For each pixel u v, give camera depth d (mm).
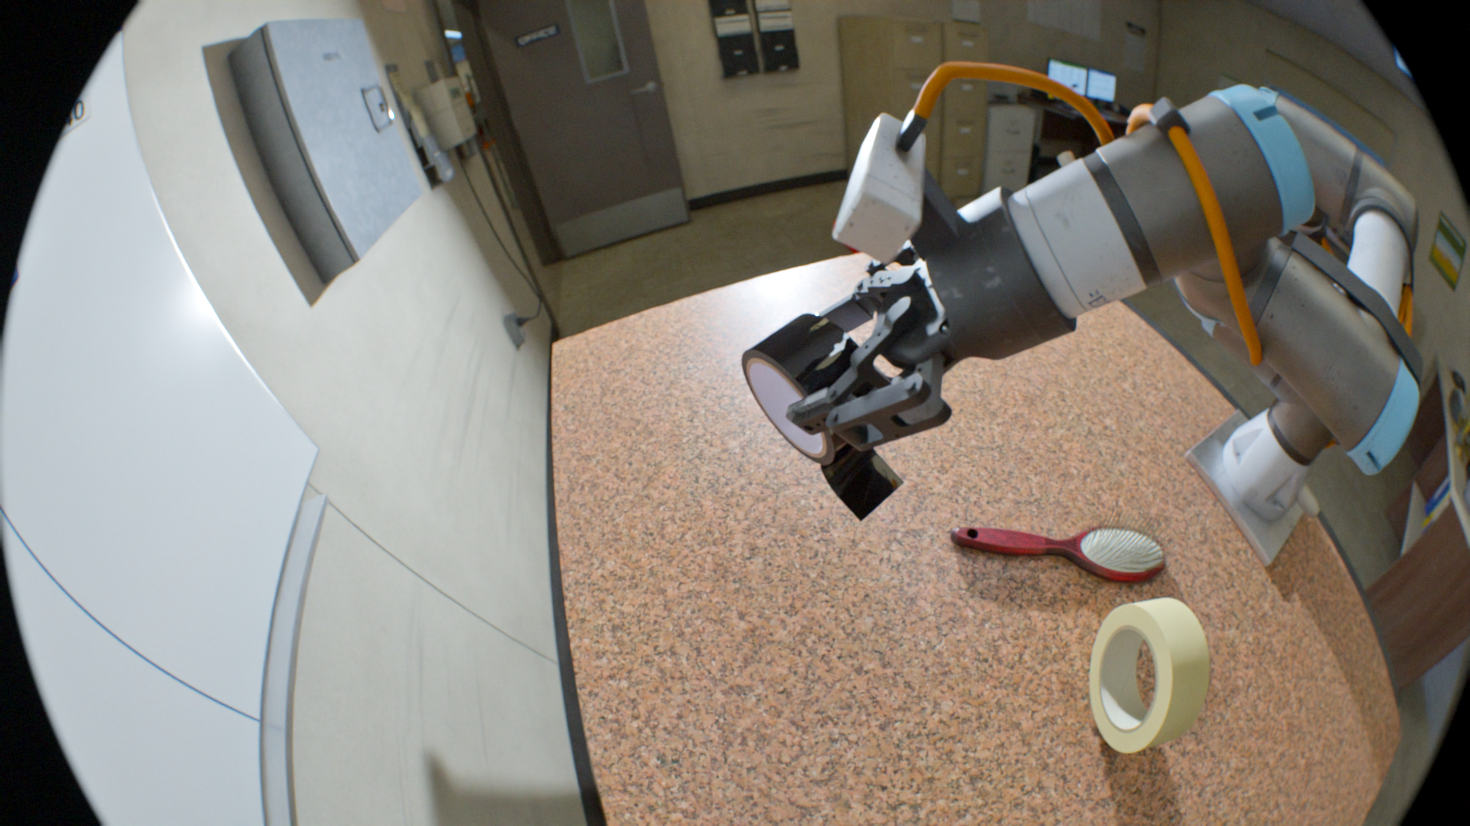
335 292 582
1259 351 123
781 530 425
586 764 971
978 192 2868
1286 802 113
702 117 2639
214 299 292
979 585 360
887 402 203
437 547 762
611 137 2391
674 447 507
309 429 482
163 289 190
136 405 158
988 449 450
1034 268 158
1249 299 128
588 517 460
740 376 567
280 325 434
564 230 2736
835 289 669
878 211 147
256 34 185
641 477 485
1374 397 66
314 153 405
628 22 1876
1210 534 330
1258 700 204
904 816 251
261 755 203
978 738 279
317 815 234
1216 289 140
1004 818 232
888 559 391
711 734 313
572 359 642
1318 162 97
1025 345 186
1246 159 74
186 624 179
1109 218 127
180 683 141
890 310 226
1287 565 271
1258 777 154
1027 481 418
